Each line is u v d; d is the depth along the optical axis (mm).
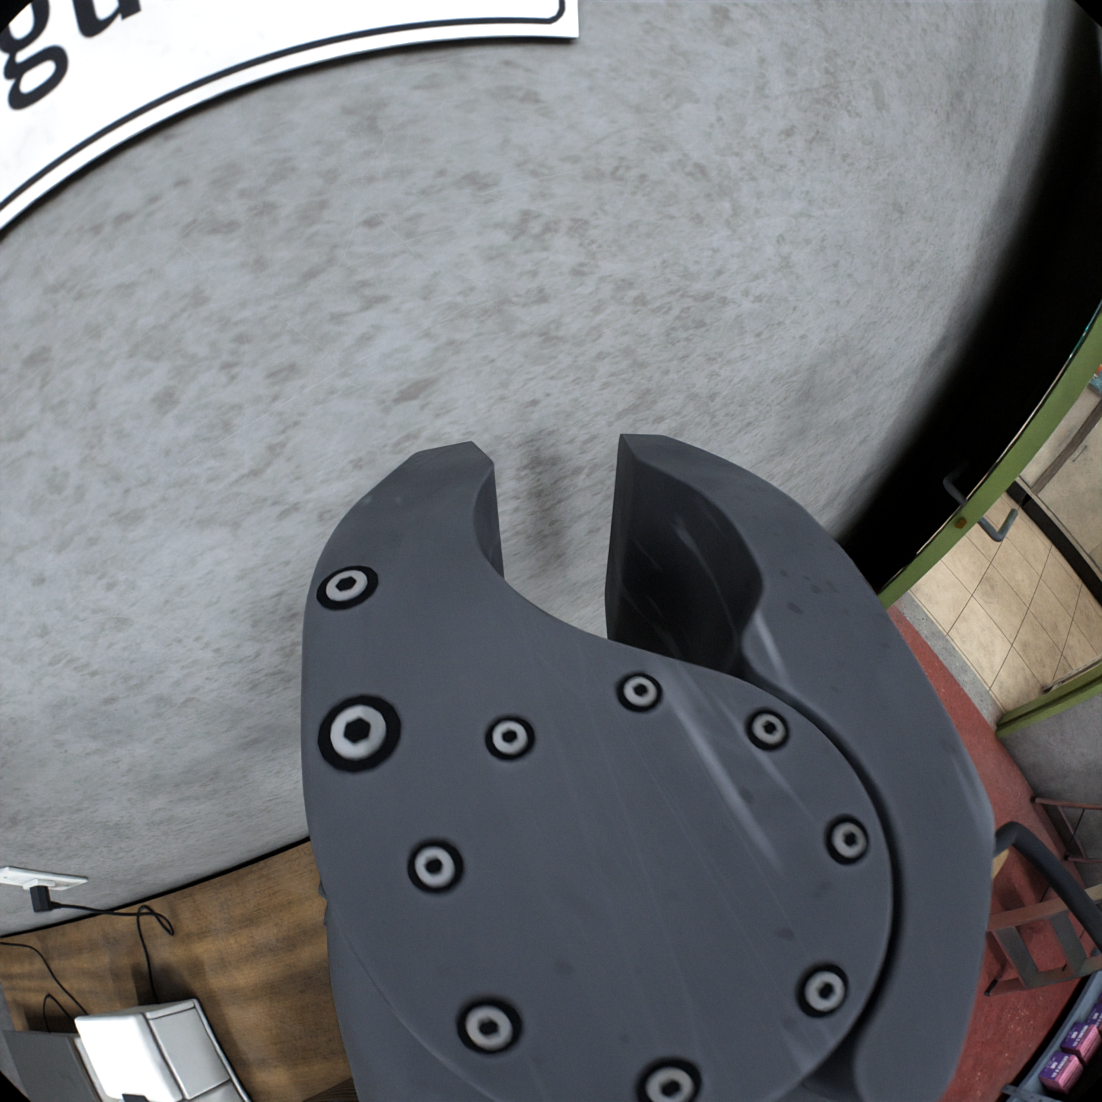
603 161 105
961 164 163
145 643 137
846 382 319
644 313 163
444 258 109
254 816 328
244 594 155
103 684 132
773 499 69
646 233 133
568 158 100
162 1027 194
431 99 71
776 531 60
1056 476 1460
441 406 149
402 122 73
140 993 256
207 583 140
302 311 98
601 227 124
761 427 292
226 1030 263
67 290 52
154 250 62
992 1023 460
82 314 59
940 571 1574
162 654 146
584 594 333
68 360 63
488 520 82
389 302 111
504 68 71
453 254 109
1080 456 1273
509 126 85
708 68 86
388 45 53
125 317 68
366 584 51
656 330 174
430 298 117
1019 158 180
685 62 82
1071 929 391
